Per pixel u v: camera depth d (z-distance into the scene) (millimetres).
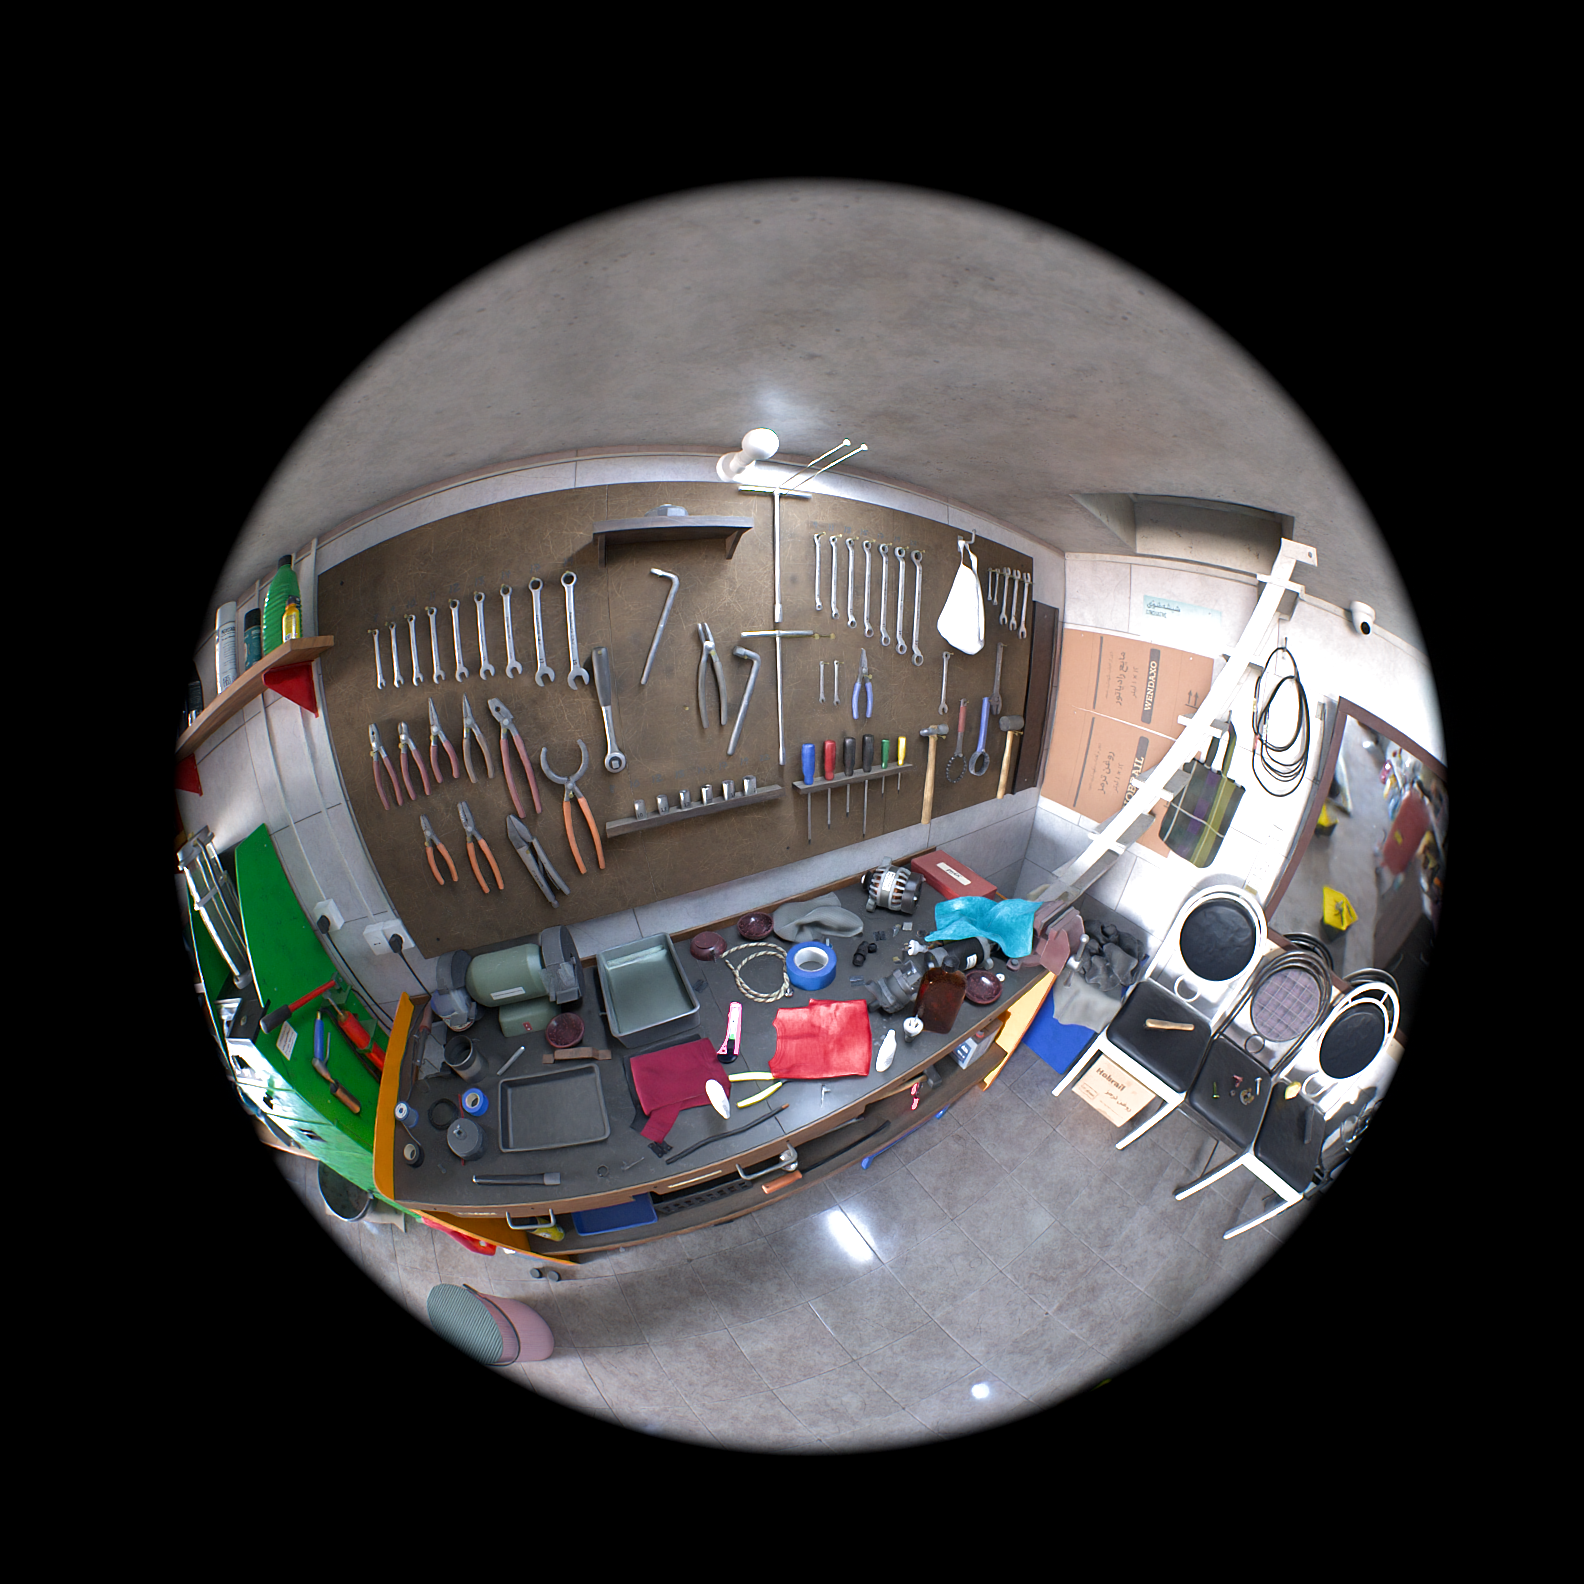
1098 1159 873
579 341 171
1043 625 1264
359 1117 305
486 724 585
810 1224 861
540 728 648
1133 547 897
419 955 650
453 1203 259
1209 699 628
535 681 609
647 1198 715
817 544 750
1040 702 1418
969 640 997
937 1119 1219
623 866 845
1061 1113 1120
